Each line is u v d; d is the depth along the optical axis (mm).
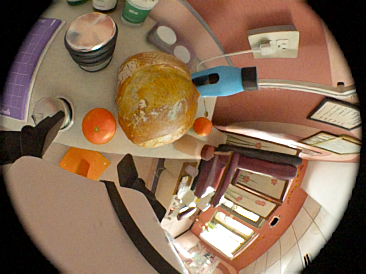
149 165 1202
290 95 206
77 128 111
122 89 116
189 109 151
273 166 415
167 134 152
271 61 149
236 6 63
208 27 139
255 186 926
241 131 1264
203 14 110
